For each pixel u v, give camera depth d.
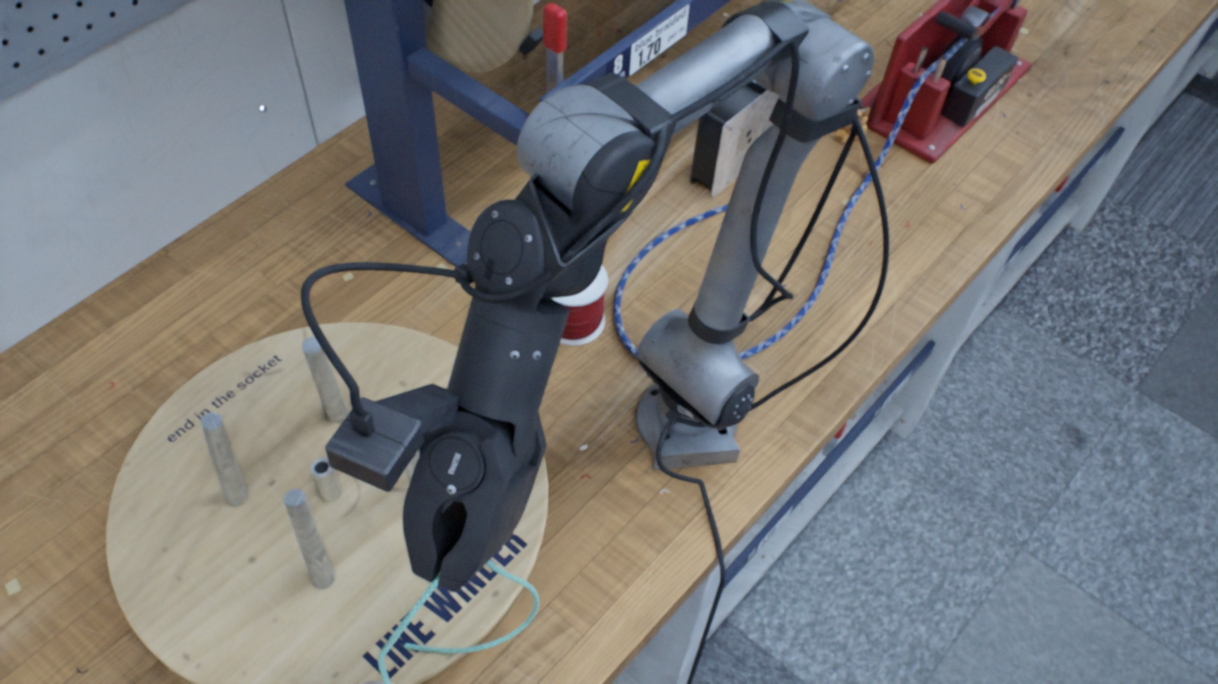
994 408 2.227
